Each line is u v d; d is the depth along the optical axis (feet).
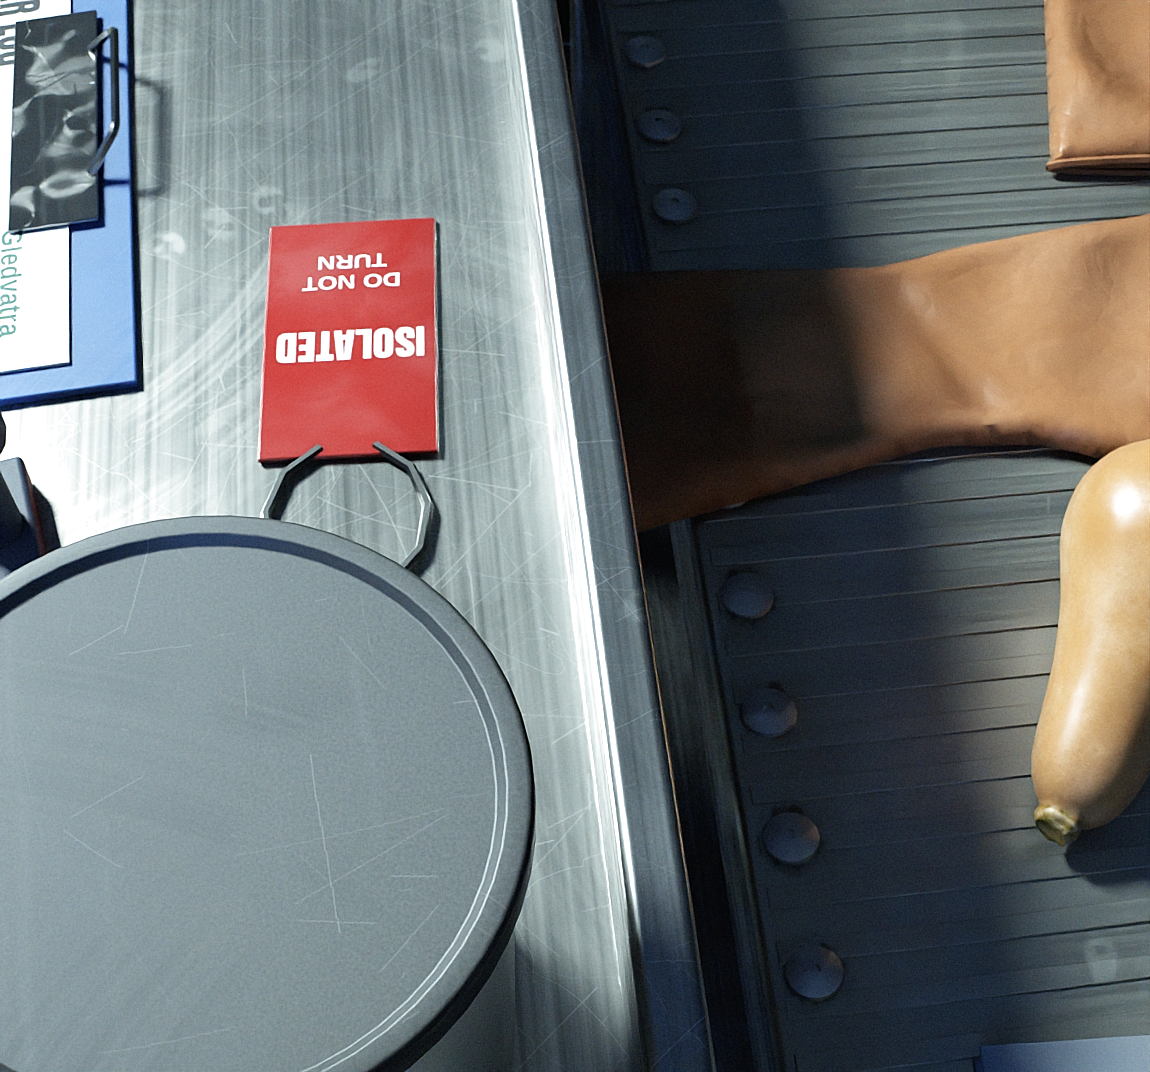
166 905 1.150
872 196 2.298
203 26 2.157
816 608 1.986
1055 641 1.957
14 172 2.009
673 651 4.098
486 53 2.118
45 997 1.118
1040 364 2.107
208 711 1.222
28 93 2.076
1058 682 1.819
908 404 2.075
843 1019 1.744
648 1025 1.305
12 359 1.875
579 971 1.533
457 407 1.846
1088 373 2.104
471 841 1.169
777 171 2.323
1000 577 1.998
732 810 1.914
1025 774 1.873
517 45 1.840
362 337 1.887
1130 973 1.756
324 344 1.883
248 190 2.011
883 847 1.837
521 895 1.155
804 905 1.804
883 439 2.061
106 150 1.991
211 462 1.817
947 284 2.176
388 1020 1.106
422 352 1.875
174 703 1.226
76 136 2.036
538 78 1.810
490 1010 1.266
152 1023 1.109
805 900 1.806
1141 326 2.140
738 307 2.155
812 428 2.081
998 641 1.959
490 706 1.214
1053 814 1.786
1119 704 1.776
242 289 1.935
